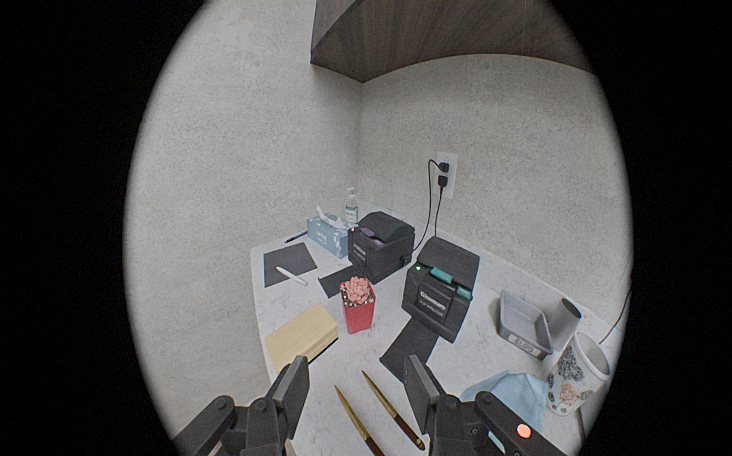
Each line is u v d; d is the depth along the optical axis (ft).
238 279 1.528
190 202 0.879
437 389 0.211
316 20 1.016
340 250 1.583
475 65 0.985
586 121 0.388
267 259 1.432
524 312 1.003
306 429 0.458
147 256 0.497
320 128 1.876
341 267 1.505
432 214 1.802
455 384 0.667
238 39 0.694
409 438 0.465
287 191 1.810
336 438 0.457
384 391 0.654
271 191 1.641
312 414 0.516
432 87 1.384
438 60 1.224
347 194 2.601
